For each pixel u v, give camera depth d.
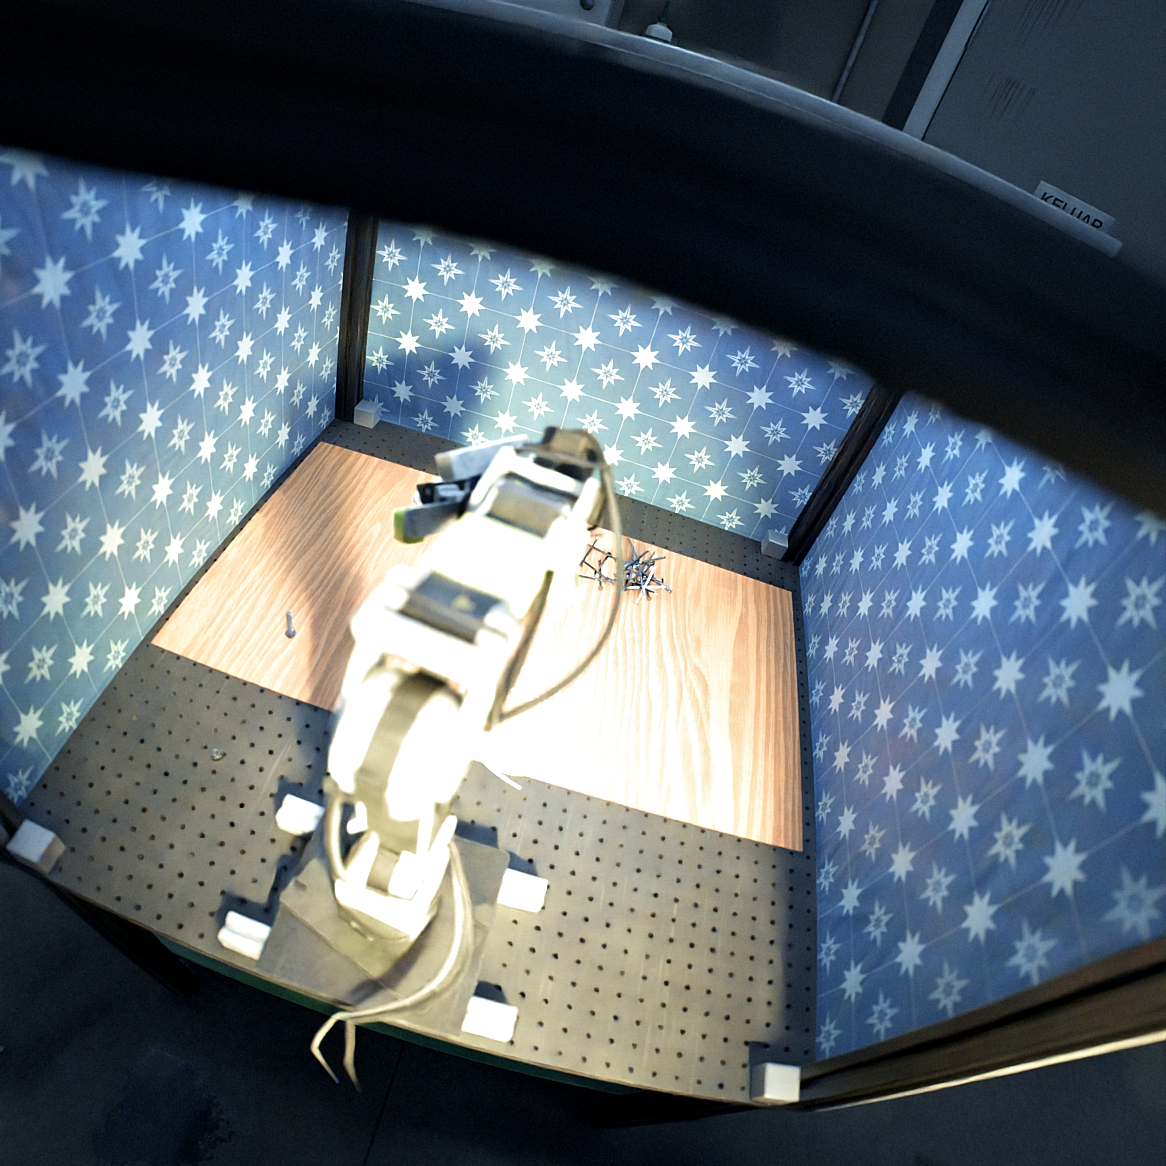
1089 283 0.086
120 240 0.516
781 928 0.748
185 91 0.097
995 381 0.101
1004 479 0.665
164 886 0.602
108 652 0.721
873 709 0.818
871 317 0.099
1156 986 0.294
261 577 0.917
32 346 0.464
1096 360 0.101
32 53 0.095
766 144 0.085
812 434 1.113
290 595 0.910
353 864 0.496
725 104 0.082
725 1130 1.176
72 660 0.651
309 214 0.103
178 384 0.702
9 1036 0.957
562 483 0.531
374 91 0.095
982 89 1.175
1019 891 0.466
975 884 0.521
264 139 0.094
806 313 0.101
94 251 0.491
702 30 1.219
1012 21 1.082
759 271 0.098
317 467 1.112
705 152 0.087
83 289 0.497
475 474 0.594
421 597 0.373
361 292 1.040
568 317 1.056
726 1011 0.664
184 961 1.151
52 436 0.525
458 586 0.403
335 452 1.152
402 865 0.502
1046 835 0.460
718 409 1.118
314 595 0.921
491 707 0.444
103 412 0.587
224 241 0.677
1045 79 1.131
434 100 0.095
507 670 0.469
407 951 0.594
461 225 0.101
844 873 0.747
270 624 0.867
